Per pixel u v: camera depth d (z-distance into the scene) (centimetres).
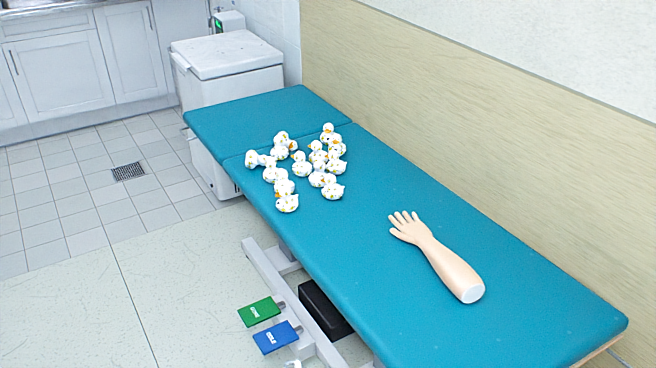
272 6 300.4
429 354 138.5
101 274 264.4
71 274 264.5
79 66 366.5
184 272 265.3
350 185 204.2
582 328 145.4
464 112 189.8
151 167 347.9
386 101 230.4
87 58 366.7
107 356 223.2
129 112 406.5
